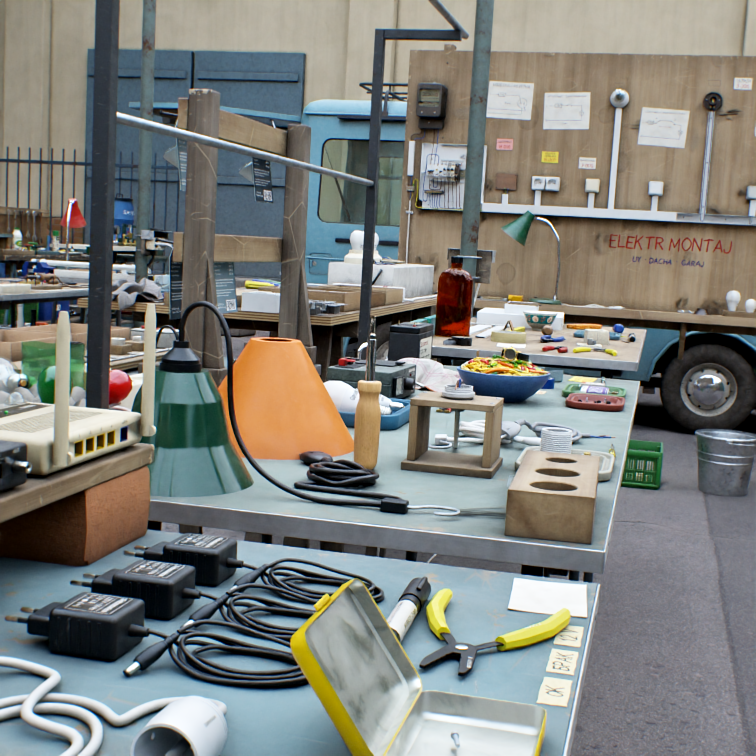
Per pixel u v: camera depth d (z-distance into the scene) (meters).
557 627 0.815
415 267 3.605
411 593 0.843
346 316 2.579
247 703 0.670
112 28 1.229
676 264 5.086
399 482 1.268
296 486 1.206
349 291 2.821
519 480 1.095
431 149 5.277
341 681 0.594
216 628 0.794
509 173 5.210
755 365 6.709
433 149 5.275
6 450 0.798
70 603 0.738
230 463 1.187
